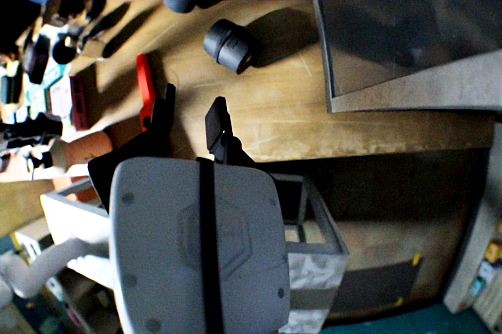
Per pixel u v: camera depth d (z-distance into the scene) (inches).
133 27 11.72
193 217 3.52
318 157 12.12
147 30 11.66
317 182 48.80
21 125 8.16
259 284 3.53
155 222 3.09
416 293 52.23
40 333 27.19
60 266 18.82
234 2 10.46
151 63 12.23
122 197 2.99
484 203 35.79
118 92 13.13
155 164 3.55
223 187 4.13
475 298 36.85
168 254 2.95
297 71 11.04
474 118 9.18
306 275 17.87
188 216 3.44
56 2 9.87
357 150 11.55
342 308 57.68
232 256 3.55
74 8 11.14
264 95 11.70
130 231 2.82
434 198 43.97
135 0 11.15
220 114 5.87
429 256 48.15
